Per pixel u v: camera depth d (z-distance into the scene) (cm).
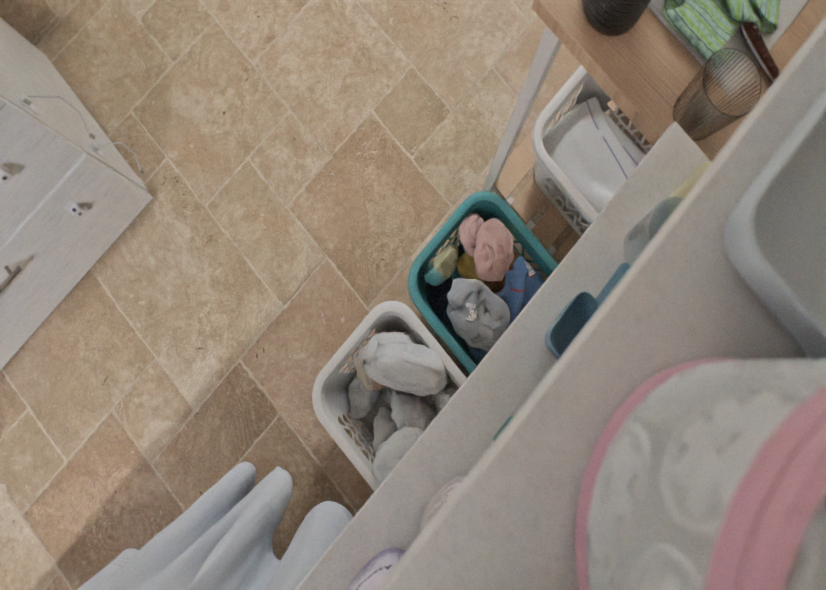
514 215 130.6
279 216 159.7
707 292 26.7
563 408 26.0
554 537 25.4
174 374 154.5
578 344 26.7
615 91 72.9
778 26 73.2
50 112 121.5
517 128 109.9
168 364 154.8
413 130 163.0
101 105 163.1
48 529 149.4
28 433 152.3
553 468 25.7
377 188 160.9
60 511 150.0
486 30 166.7
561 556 25.3
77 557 148.7
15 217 119.6
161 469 151.6
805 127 24.8
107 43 165.3
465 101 164.1
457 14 167.2
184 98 163.5
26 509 150.1
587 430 25.9
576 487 25.6
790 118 27.8
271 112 163.2
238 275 157.8
